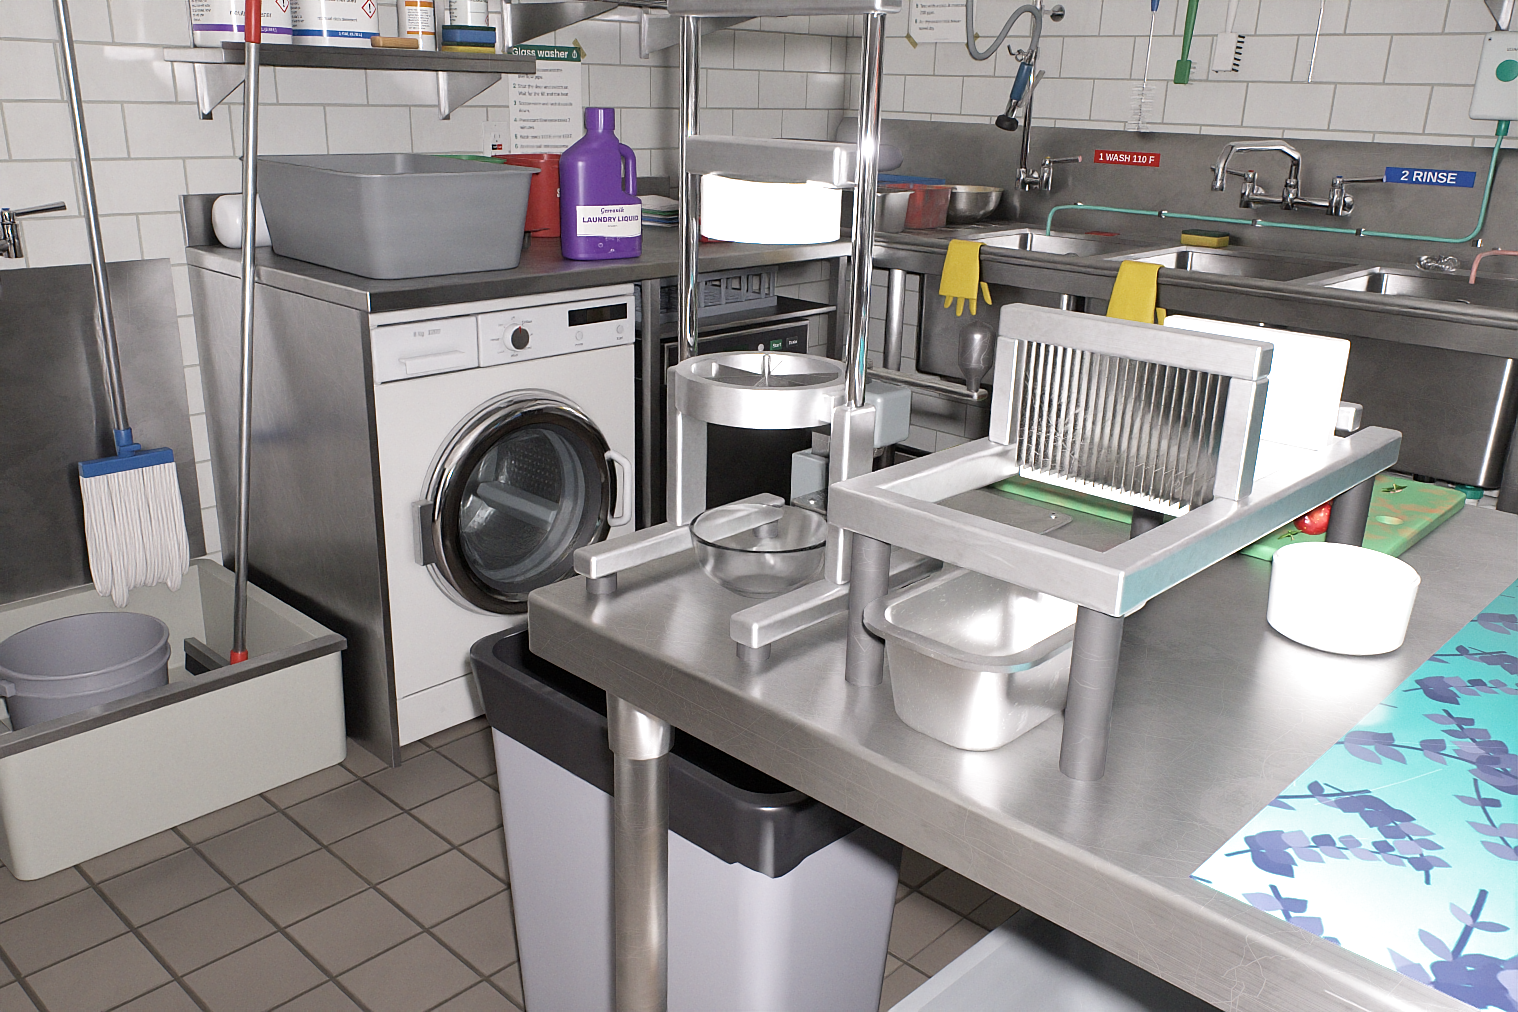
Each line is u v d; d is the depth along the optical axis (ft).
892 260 9.634
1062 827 2.052
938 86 11.765
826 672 2.566
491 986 5.980
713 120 11.355
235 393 8.206
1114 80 10.583
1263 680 2.589
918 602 2.420
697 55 2.759
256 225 8.167
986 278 9.092
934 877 6.904
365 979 6.005
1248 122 9.905
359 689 7.896
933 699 2.264
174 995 5.874
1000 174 11.315
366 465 7.216
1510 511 7.221
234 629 8.104
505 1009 5.836
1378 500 3.638
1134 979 4.396
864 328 2.591
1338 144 9.398
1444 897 1.902
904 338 12.664
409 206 7.091
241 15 7.500
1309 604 2.708
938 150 11.709
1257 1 9.670
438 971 6.070
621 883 3.130
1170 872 1.943
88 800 6.746
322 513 7.725
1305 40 9.495
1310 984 1.761
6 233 7.312
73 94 7.412
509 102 9.764
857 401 2.639
